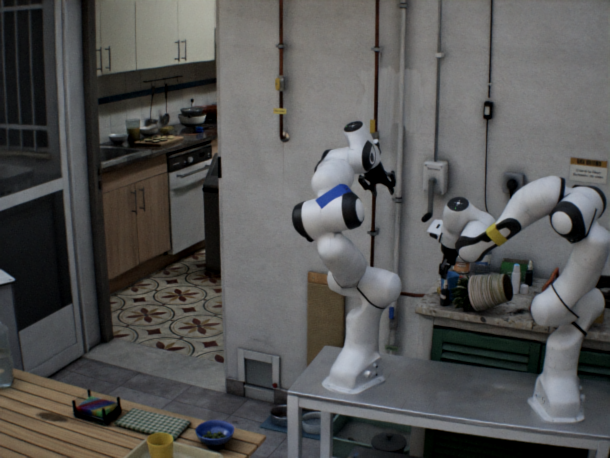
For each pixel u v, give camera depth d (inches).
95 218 168.40
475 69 118.62
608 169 113.68
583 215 82.69
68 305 163.37
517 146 118.98
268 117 135.89
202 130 242.92
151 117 248.57
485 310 109.18
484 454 113.42
